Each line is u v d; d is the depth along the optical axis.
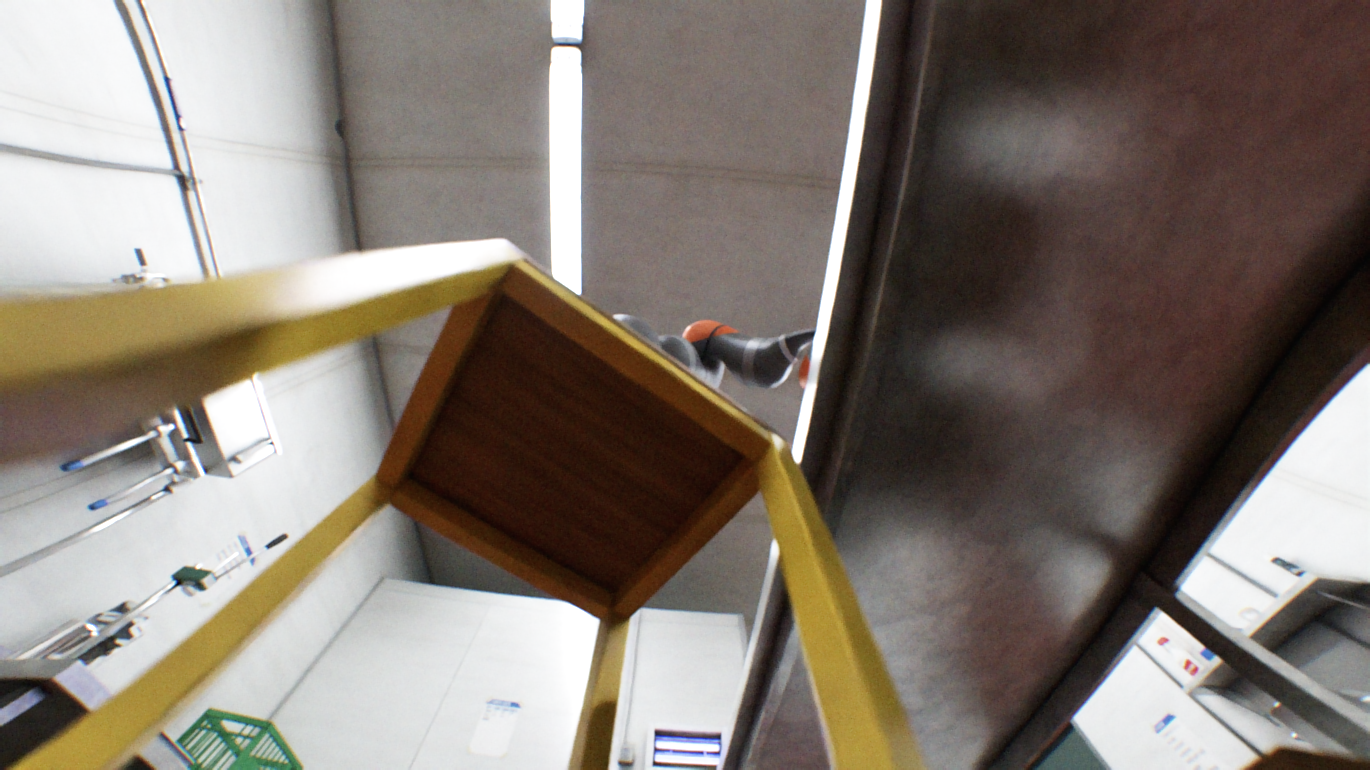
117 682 1.295
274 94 1.749
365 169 2.301
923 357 0.502
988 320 0.481
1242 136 0.386
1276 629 1.687
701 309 2.572
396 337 2.701
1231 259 0.436
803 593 0.275
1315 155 0.391
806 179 2.271
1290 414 0.471
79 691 0.845
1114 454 0.547
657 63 2.076
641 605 0.544
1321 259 0.431
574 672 2.395
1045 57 0.372
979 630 0.693
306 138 1.975
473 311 0.399
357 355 2.559
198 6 1.384
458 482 0.517
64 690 0.826
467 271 0.301
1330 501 1.634
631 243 2.437
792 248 2.416
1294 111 0.376
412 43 2.045
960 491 0.576
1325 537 1.641
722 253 2.442
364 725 1.946
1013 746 0.844
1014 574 0.639
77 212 1.141
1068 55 0.369
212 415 1.351
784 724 0.813
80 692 0.847
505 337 0.443
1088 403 0.518
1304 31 0.353
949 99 0.395
